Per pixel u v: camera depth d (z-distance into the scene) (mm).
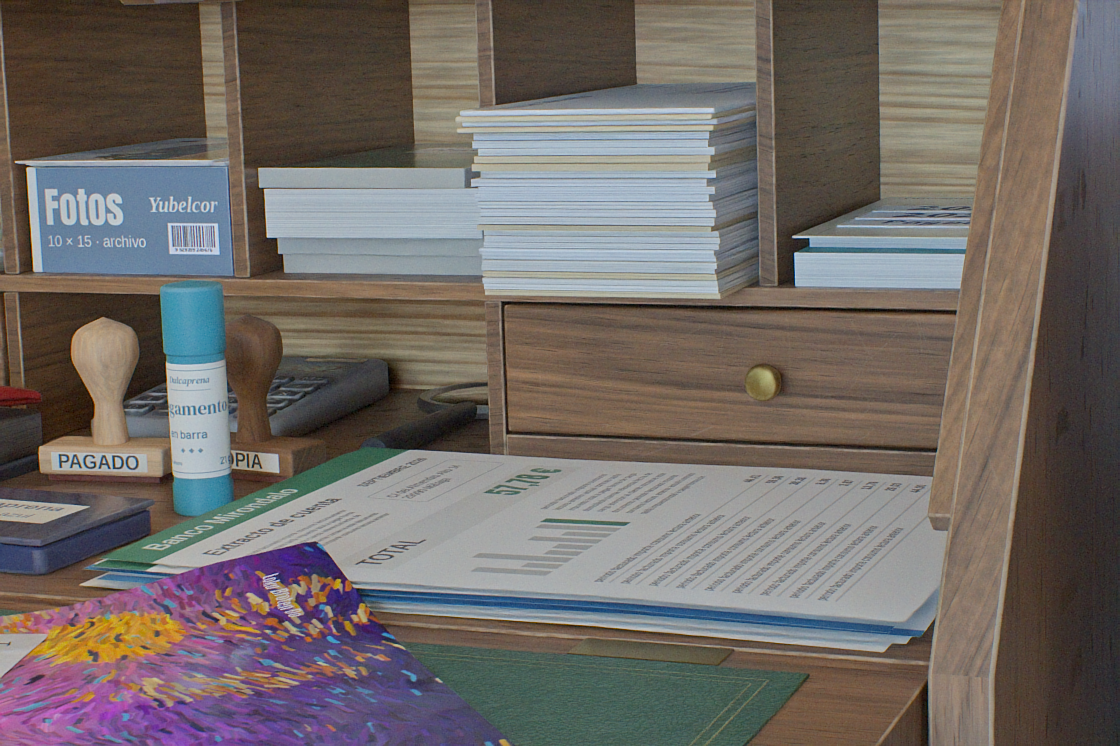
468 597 781
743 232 959
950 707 686
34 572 853
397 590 794
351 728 663
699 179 918
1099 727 889
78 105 1137
